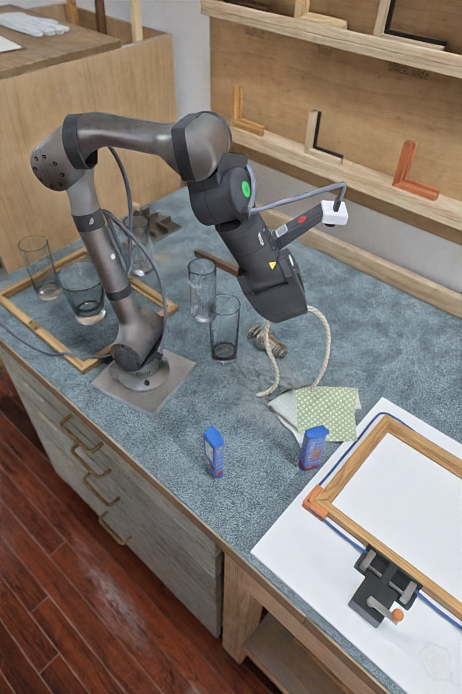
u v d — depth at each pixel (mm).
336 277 1273
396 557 749
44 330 1096
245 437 926
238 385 1014
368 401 990
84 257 1311
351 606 712
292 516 813
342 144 1162
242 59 1223
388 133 1073
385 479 862
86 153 664
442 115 980
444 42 885
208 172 605
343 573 751
